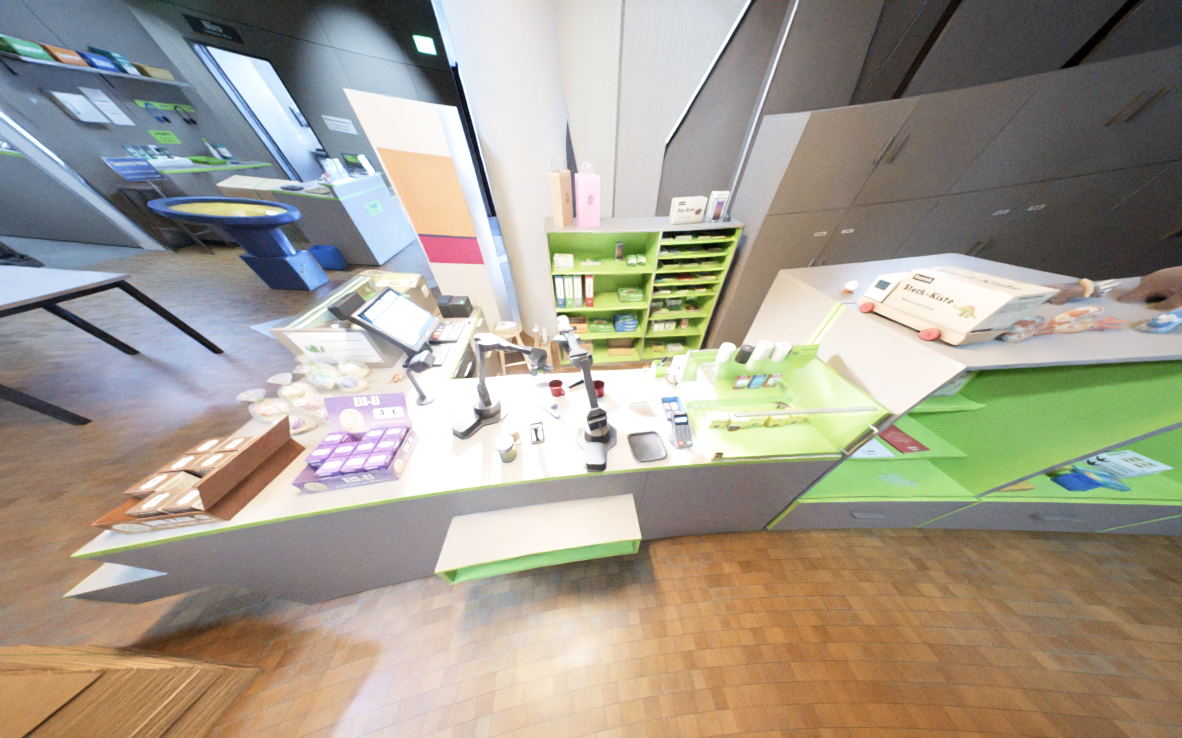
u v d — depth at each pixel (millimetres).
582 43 2249
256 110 7323
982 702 1582
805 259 2696
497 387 1628
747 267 2664
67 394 2853
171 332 3526
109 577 1247
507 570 1323
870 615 1739
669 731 1405
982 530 2131
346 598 1727
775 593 1760
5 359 3144
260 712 1489
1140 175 2687
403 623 1639
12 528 2105
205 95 6947
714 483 1434
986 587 1901
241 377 3034
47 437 2550
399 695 1478
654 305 3093
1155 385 1322
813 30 2279
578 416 1471
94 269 4430
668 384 1684
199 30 6487
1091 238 2984
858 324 1259
